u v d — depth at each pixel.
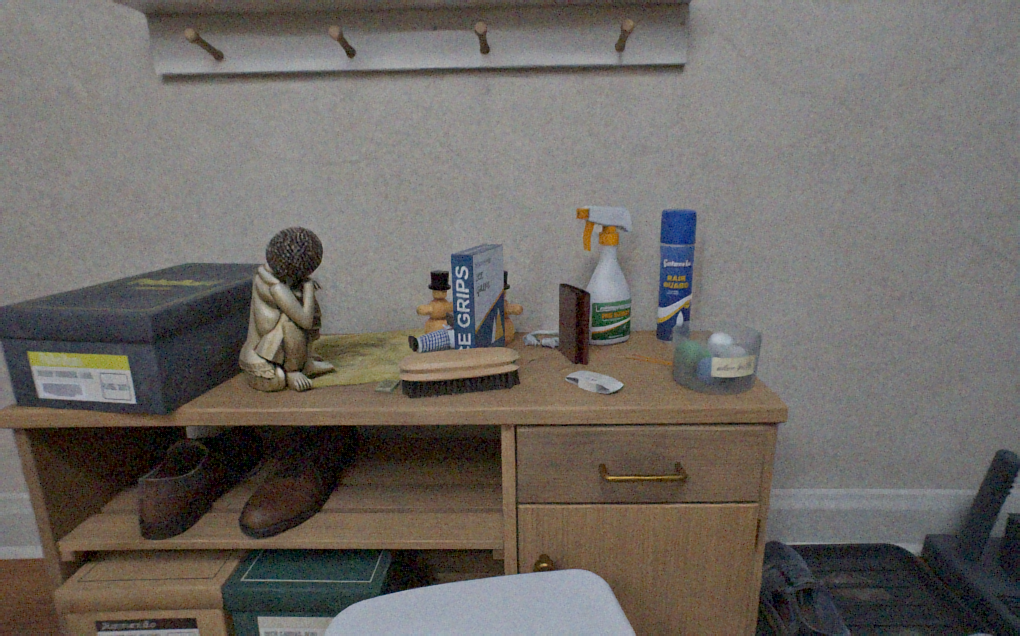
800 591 1.007
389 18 0.925
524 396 0.749
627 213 0.918
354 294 1.064
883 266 1.029
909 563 1.094
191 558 0.843
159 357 0.696
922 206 1.001
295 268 0.731
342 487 0.918
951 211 1.002
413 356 0.768
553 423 0.719
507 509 0.765
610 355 0.899
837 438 1.117
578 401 0.731
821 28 0.932
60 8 0.950
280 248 0.721
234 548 0.795
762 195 1.002
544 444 0.722
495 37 0.929
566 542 0.758
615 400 0.732
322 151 0.999
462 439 1.071
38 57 0.970
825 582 1.063
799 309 1.053
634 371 0.830
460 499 0.881
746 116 0.969
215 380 0.794
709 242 1.025
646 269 1.040
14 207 1.036
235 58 0.946
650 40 0.925
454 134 0.988
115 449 0.907
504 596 0.597
